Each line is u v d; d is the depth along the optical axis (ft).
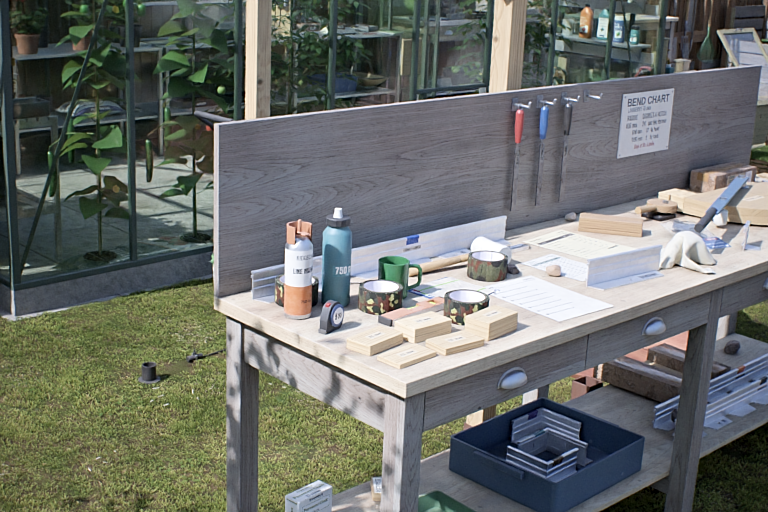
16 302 16.889
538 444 11.649
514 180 11.615
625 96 12.701
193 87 19.159
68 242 20.724
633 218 11.964
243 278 9.627
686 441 11.270
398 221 10.735
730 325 15.353
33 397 14.151
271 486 12.283
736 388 13.561
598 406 12.949
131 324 16.789
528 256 10.998
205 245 19.138
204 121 16.790
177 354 15.780
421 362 8.306
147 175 20.160
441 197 11.060
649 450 11.906
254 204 9.517
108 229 21.646
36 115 18.816
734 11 48.065
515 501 10.767
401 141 10.509
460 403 8.560
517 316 9.006
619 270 10.365
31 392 14.261
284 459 12.902
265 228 9.659
